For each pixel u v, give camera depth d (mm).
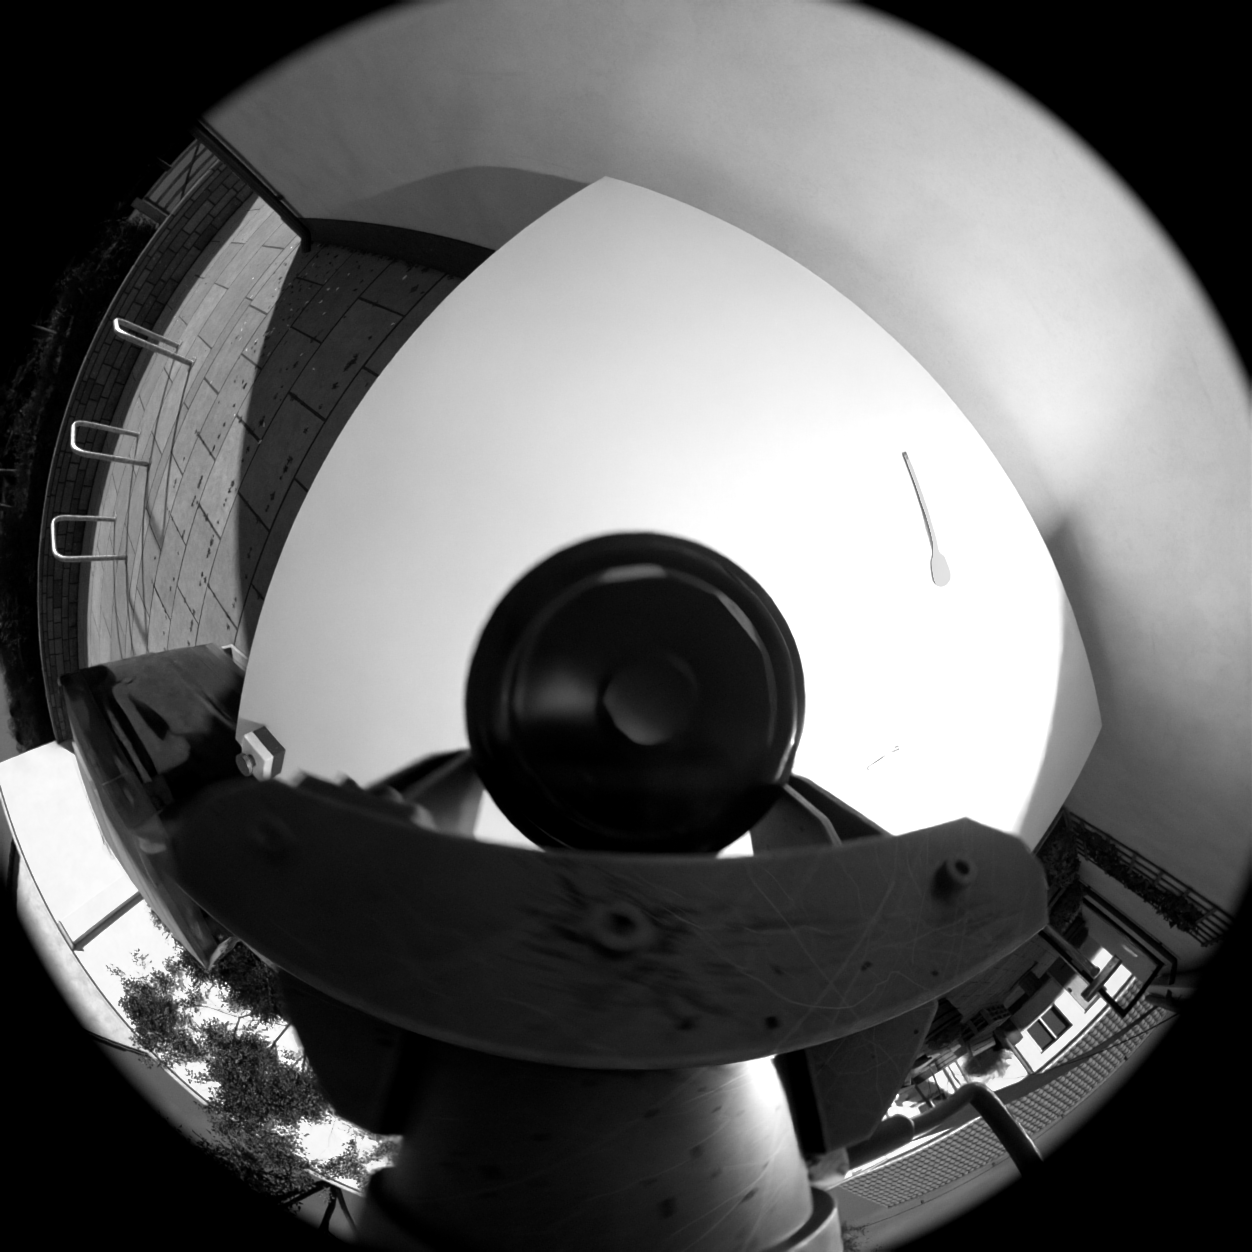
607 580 82
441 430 385
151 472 1051
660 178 349
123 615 1196
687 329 368
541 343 370
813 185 237
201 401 1016
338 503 394
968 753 454
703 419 387
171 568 1167
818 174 212
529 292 356
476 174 423
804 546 408
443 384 375
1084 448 248
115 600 1173
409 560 407
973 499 395
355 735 440
